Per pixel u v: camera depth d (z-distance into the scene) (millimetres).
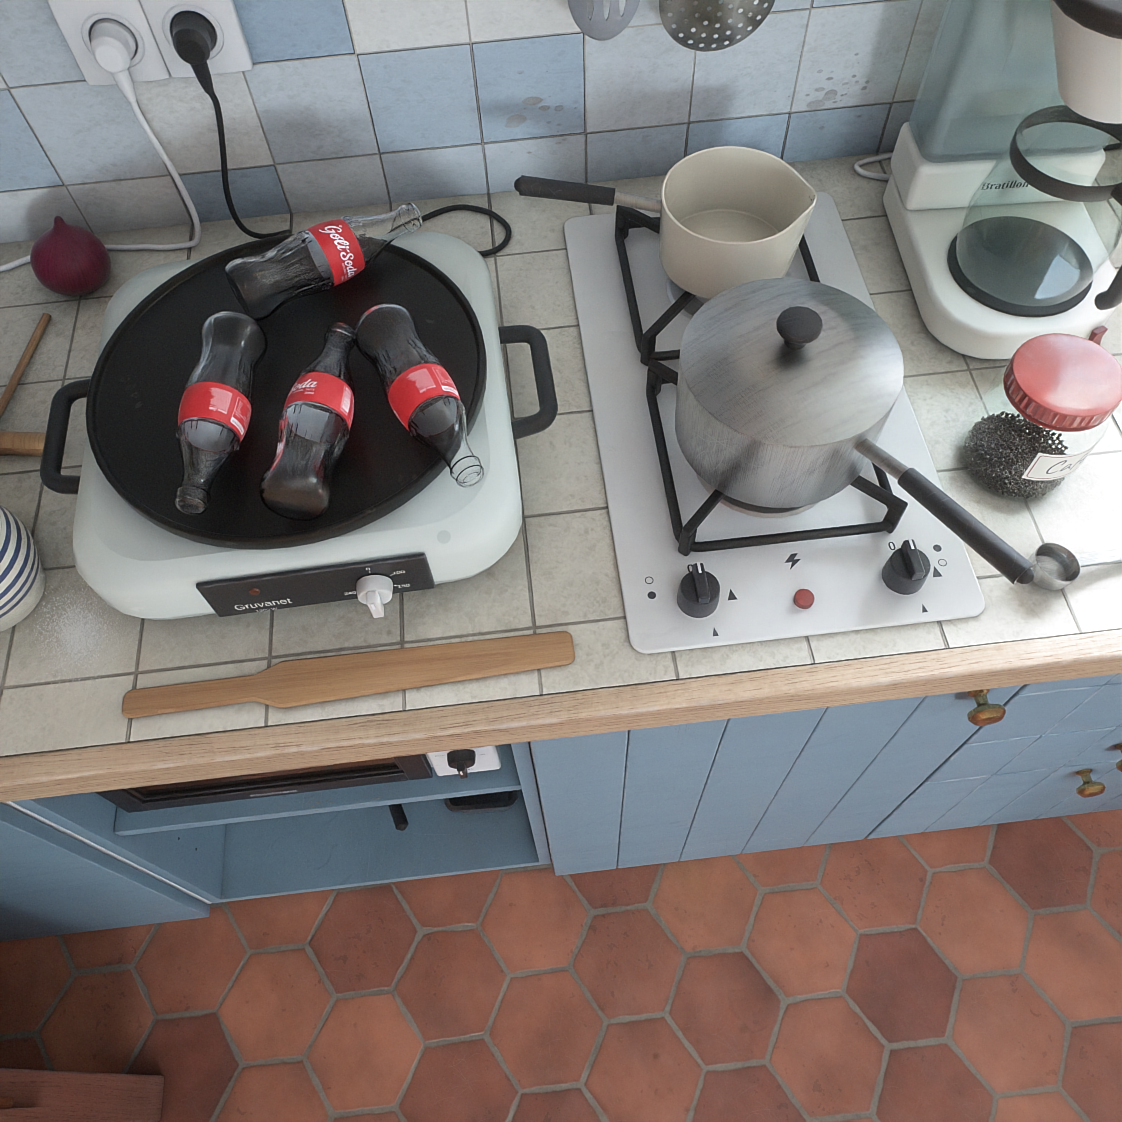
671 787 1074
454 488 734
